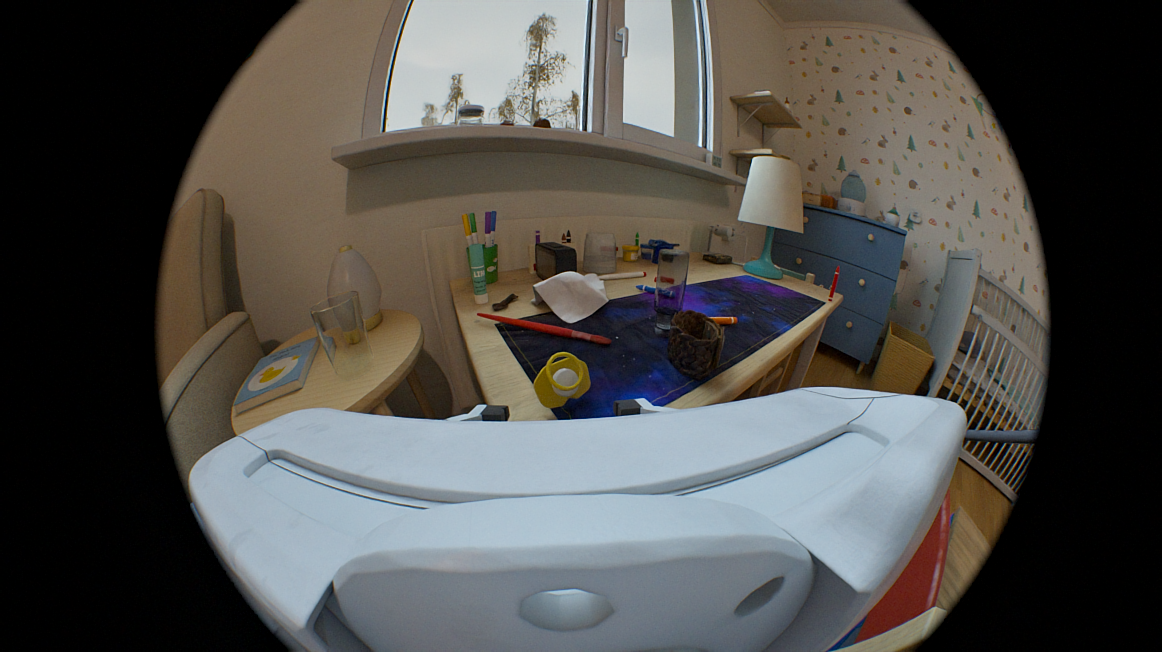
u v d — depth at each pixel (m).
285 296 0.352
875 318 0.942
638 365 0.263
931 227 0.688
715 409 0.074
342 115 0.285
